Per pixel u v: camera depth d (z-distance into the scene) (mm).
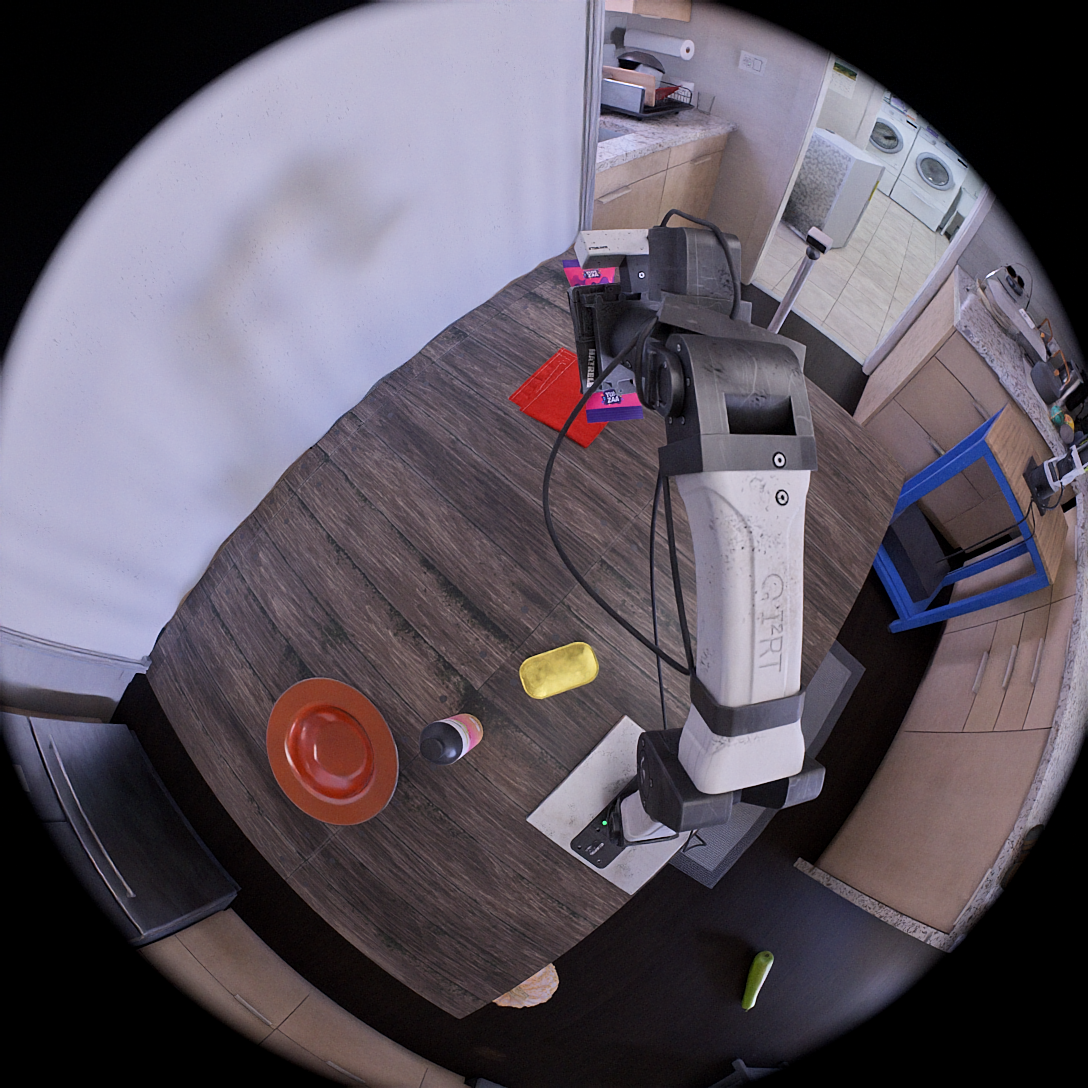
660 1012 962
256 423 630
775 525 194
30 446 250
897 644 1382
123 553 497
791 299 652
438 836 582
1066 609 588
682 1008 961
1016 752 562
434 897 546
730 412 199
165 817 1040
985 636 991
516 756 622
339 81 266
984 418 930
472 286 814
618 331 322
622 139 965
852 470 753
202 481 592
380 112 356
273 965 897
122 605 542
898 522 1270
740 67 822
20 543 281
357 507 741
